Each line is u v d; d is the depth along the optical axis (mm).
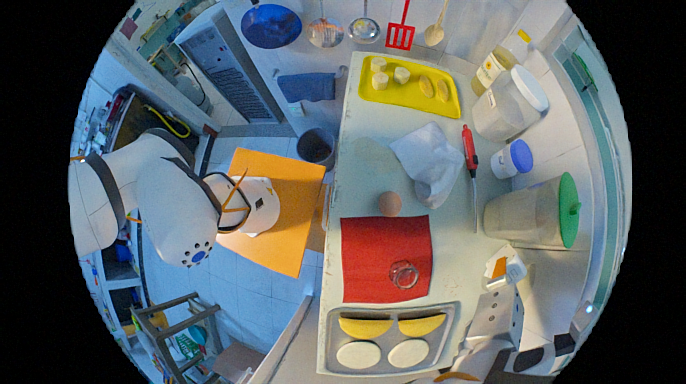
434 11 283
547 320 104
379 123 374
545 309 127
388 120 376
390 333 280
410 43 373
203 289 1034
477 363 72
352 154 360
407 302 299
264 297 1051
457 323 279
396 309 296
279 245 464
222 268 1088
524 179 299
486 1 172
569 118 131
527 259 243
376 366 258
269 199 445
